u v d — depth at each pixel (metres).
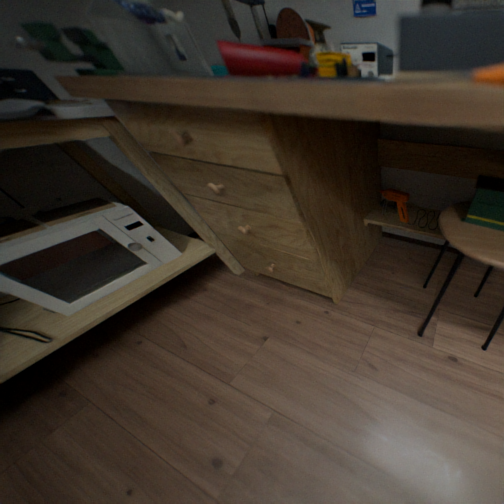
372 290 0.952
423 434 0.560
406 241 1.255
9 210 0.692
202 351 0.718
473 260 1.137
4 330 0.448
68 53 0.366
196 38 0.870
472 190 0.899
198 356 0.704
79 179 0.806
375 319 0.833
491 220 0.473
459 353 0.734
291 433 0.555
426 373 0.680
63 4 0.689
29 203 0.722
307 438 0.548
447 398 0.626
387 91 0.228
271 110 0.295
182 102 0.344
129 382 0.639
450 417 0.590
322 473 0.499
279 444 0.537
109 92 0.390
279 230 0.595
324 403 0.609
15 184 0.691
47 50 0.354
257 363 0.691
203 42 0.871
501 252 0.417
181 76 0.343
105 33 0.364
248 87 0.283
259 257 0.789
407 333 0.789
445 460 0.522
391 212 0.968
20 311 0.616
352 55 0.514
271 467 0.505
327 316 0.839
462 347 0.752
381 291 0.948
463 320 0.840
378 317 0.841
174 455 0.517
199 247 0.875
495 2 0.517
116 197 0.863
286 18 0.536
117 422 0.564
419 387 0.648
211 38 0.848
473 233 0.470
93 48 0.389
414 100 0.225
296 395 0.623
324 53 0.412
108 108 0.518
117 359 0.690
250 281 0.976
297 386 0.642
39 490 0.468
